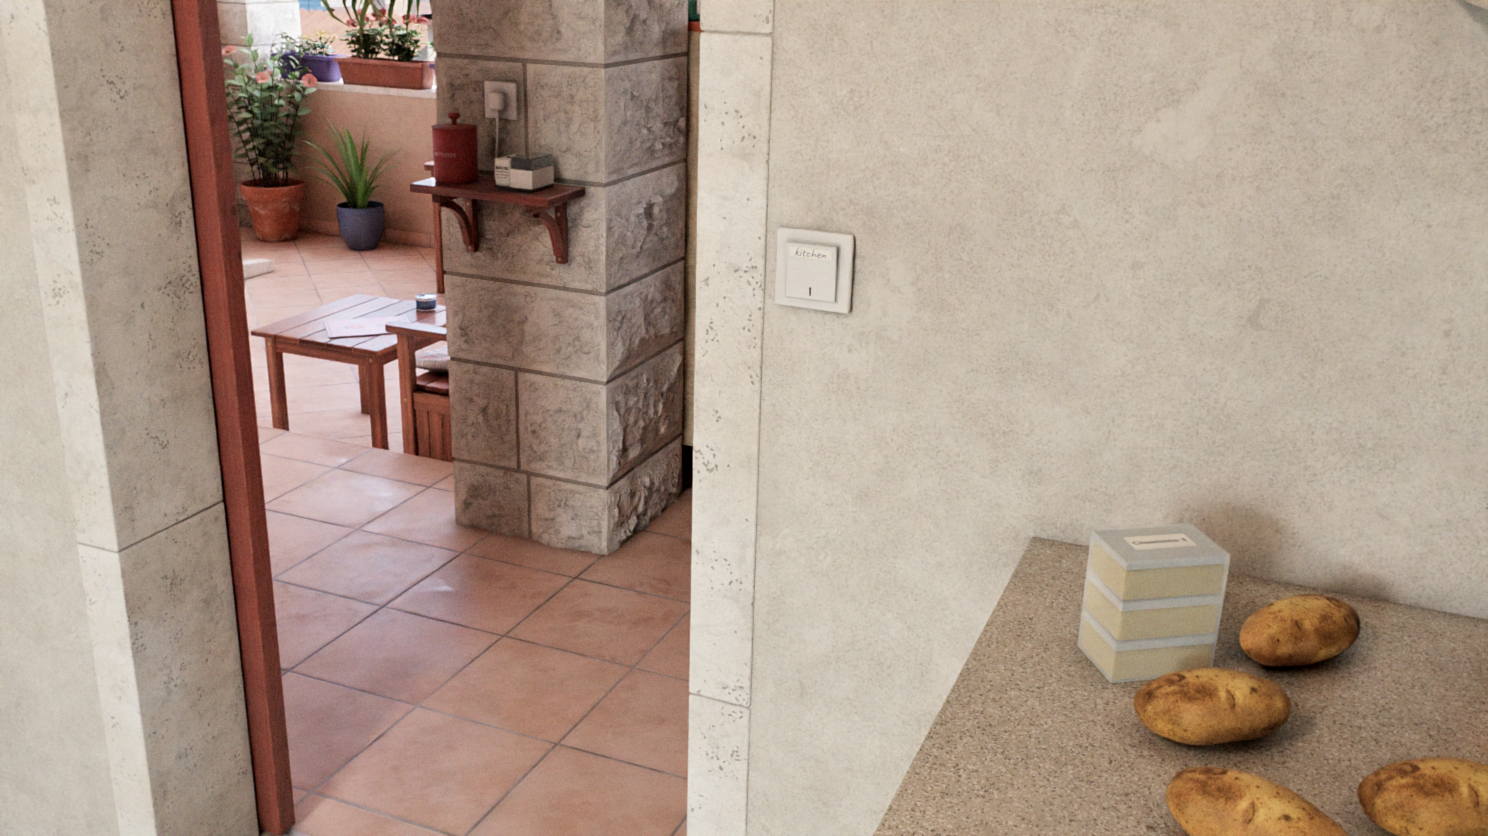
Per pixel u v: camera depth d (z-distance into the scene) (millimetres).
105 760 2093
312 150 8030
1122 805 963
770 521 1513
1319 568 1296
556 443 3358
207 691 2152
